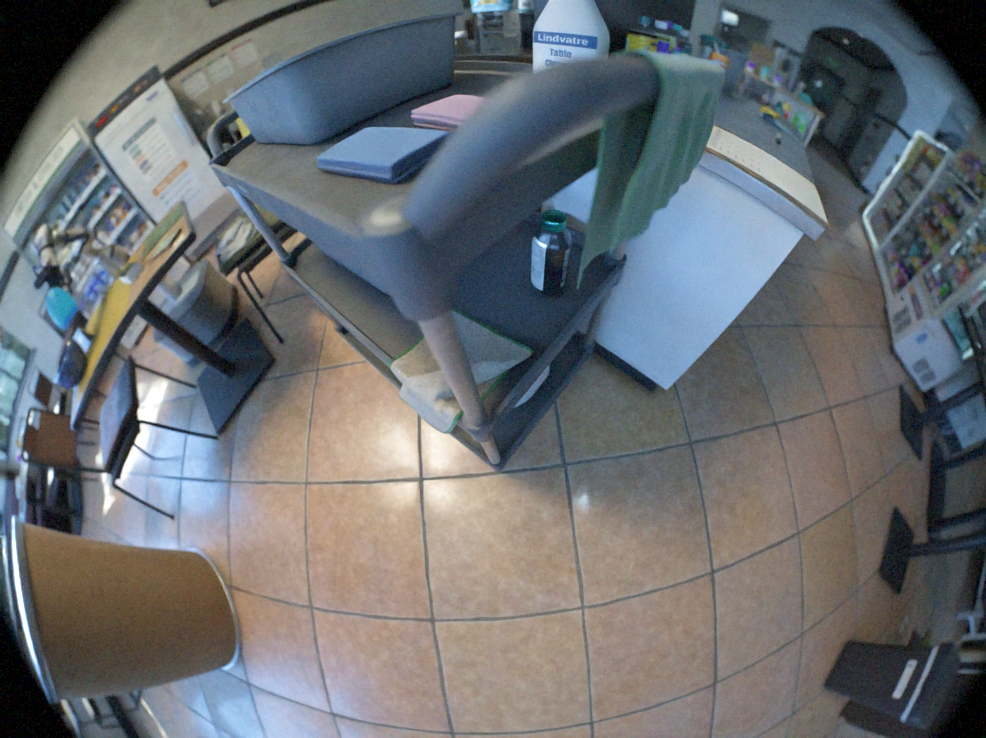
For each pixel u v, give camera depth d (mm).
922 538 544
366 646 717
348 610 764
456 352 254
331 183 209
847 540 701
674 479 891
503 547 845
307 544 847
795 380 996
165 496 888
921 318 707
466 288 572
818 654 525
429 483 925
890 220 1256
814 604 631
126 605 273
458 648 724
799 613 634
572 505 885
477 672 690
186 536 822
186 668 373
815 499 799
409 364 494
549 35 186
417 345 525
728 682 582
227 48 694
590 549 830
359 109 258
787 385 989
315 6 908
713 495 859
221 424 1001
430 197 109
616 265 558
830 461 846
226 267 765
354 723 582
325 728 554
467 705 639
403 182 194
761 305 1148
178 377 1152
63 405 724
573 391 1021
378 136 207
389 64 228
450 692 660
